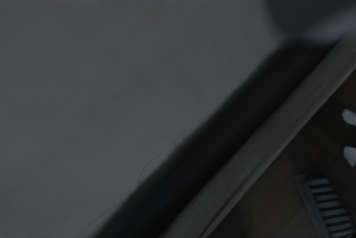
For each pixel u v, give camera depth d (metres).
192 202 0.238
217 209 0.227
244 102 0.411
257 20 0.210
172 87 0.174
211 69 0.205
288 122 0.249
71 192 0.166
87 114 0.124
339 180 0.264
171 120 0.216
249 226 0.268
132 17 0.103
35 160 0.118
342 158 0.274
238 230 0.269
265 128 0.253
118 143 0.170
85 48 0.096
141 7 0.103
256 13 0.198
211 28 0.158
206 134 0.357
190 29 0.141
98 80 0.113
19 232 0.150
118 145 0.173
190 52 0.159
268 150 0.240
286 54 0.403
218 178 0.241
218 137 0.451
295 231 0.252
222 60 0.210
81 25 0.088
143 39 0.117
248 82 0.335
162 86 0.162
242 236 0.265
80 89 0.108
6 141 0.097
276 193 0.277
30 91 0.090
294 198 0.269
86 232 0.243
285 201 0.270
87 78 0.107
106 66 0.111
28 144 0.107
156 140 0.222
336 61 0.268
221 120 0.369
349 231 0.222
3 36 0.071
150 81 0.147
